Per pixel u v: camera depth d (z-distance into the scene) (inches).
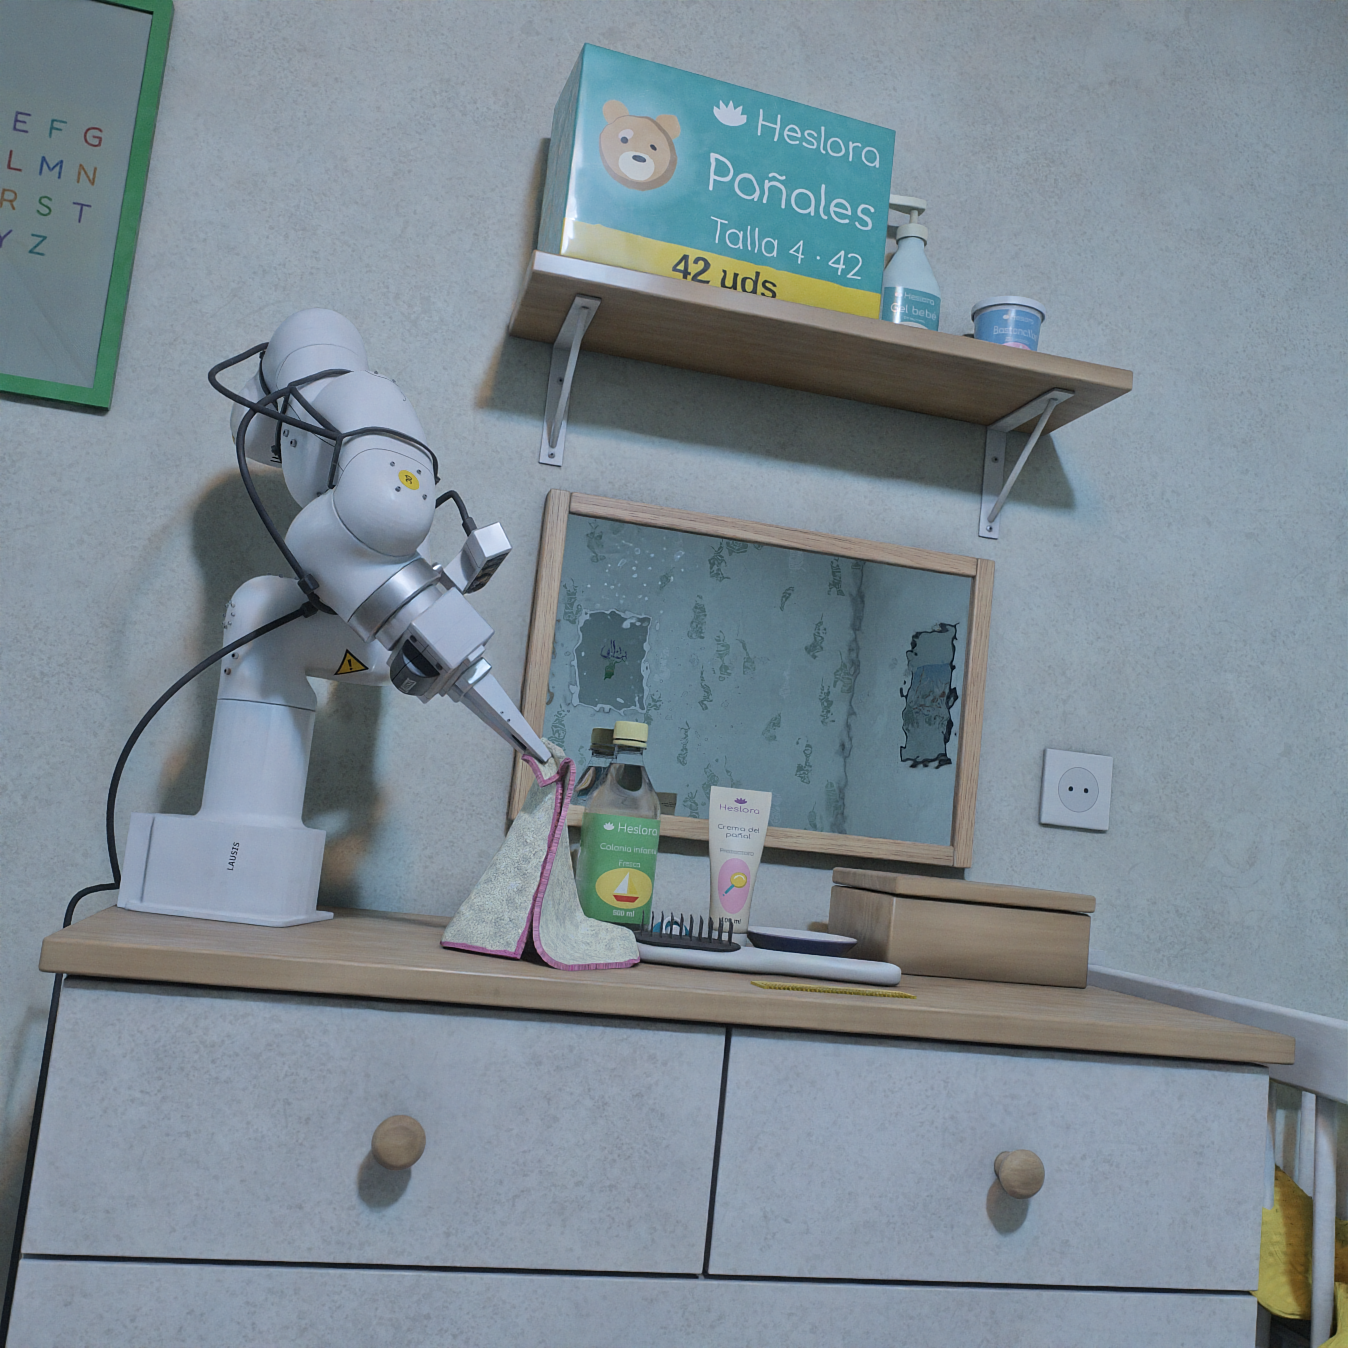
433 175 54.60
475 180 55.00
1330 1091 40.21
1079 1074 39.09
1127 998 47.42
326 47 54.03
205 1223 33.18
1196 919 59.81
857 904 50.12
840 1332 36.72
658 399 56.02
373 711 52.12
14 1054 48.06
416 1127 33.49
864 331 50.80
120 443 50.79
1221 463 62.25
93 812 49.40
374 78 54.38
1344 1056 39.85
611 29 57.01
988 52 61.27
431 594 39.81
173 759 50.23
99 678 49.87
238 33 53.24
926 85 60.36
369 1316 33.89
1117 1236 38.92
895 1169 37.51
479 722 53.05
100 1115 32.84
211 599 51.07
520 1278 34.85
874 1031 37.28
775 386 57.32
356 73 54.22
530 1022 35.49
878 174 52.90
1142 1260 39.04
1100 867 58.92
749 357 54.17
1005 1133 38.38
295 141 53.39
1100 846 59.01
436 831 52.28
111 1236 32.65
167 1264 32.97
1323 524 63.28
